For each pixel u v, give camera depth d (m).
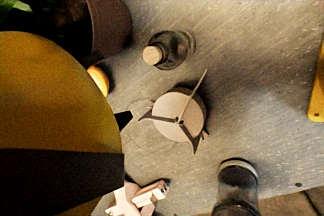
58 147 0.052
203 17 0.224
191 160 0.308
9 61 0.051
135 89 0.296
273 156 0.256
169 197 0.359
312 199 1.149
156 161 0.337
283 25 0.199
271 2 0.196
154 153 0.331
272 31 0.205
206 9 0.220
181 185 0.336
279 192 0.272
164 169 0.337
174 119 0.224
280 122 0.236
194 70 0.251
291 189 0.264
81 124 0.059
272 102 0.231
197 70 0.250
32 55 0.056
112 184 0.065
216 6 0.215
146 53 0.159
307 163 0.243
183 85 0.265
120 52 0.282
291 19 0.195
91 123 0.063
